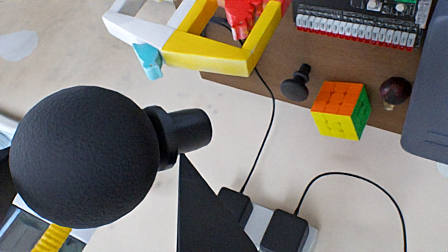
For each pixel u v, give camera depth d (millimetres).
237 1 353
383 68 517
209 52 325
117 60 887
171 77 827
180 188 122
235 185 665
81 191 116
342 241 583
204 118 154
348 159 649
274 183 653
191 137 150
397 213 589
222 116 746
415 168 620
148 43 340
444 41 324
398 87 503
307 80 569
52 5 1048
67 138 115
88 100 123
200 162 702
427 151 445
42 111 121
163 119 142
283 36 555
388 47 472
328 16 486
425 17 416
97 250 653
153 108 145
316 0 476
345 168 642
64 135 115
